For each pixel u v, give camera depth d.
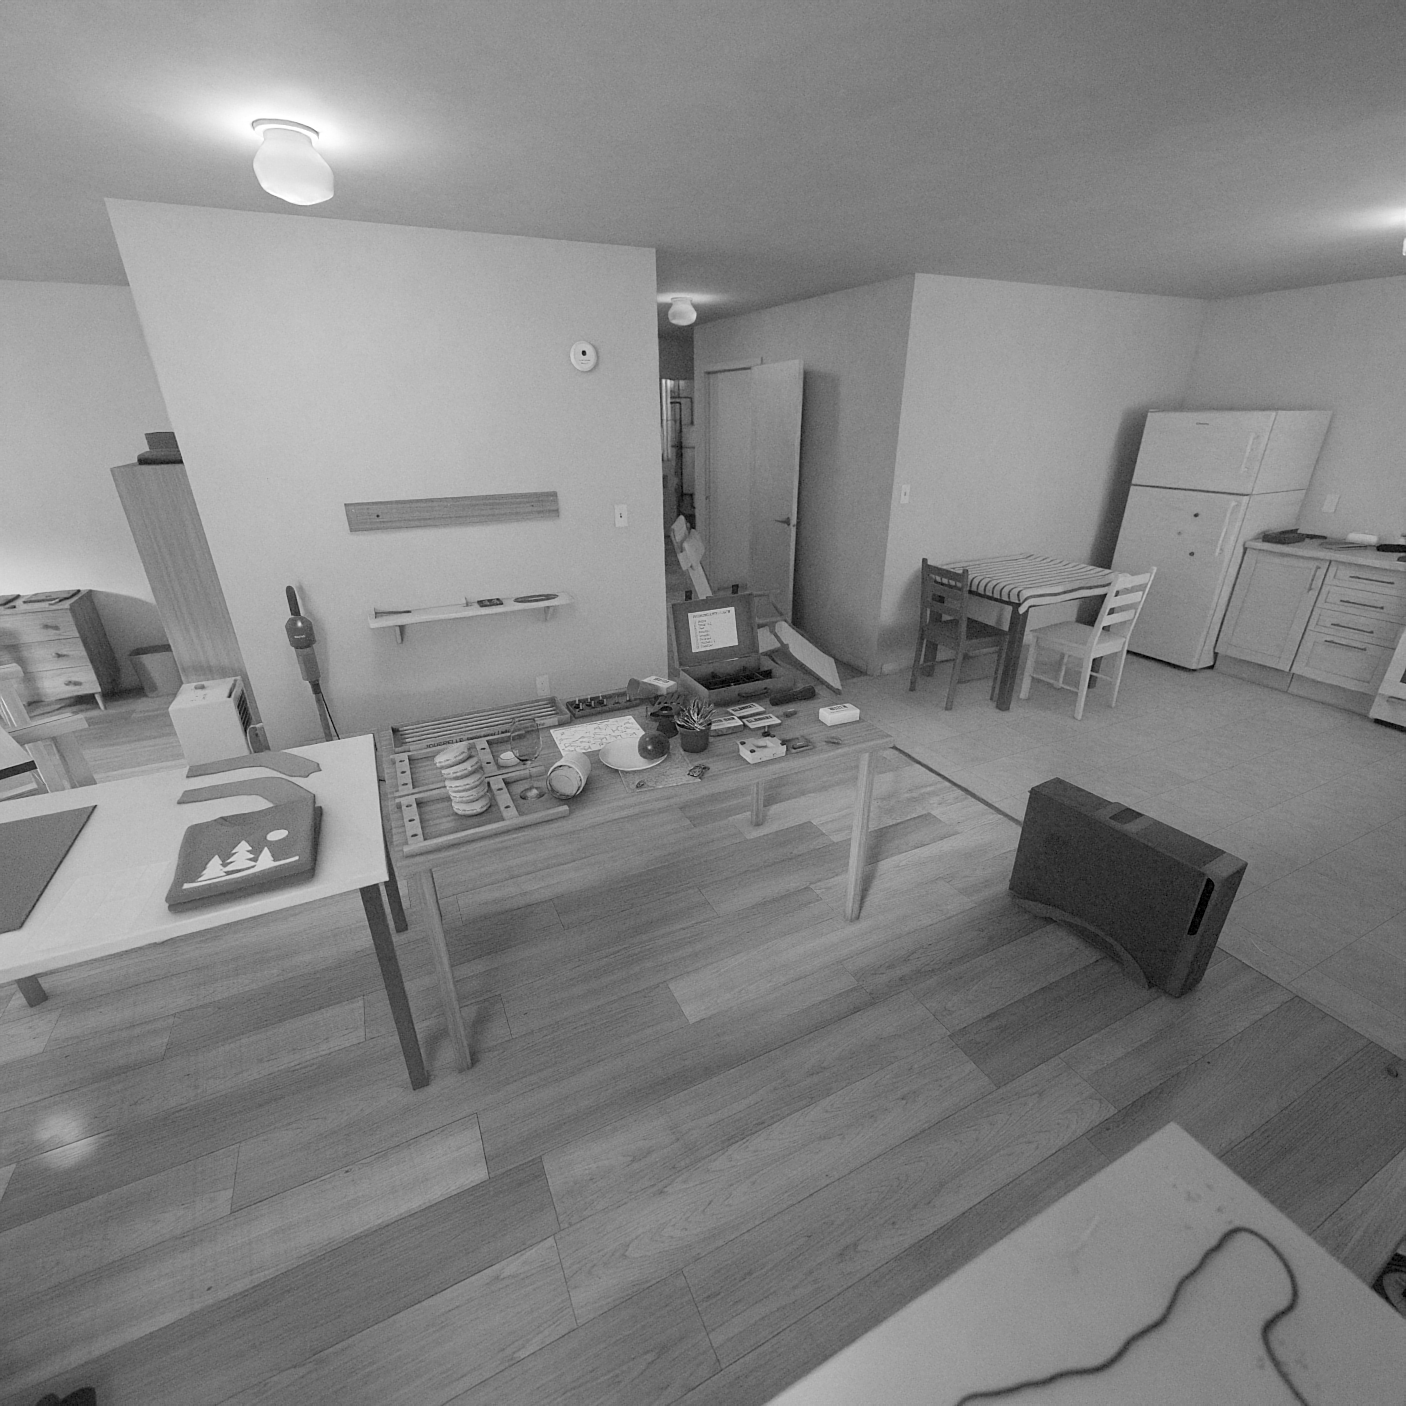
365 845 1.638
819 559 5.020
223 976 2.255
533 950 2.351
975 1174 1.654
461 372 2.949
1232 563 4.404
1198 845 2.060
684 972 2.254
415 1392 1.295
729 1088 1.868
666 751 1.983
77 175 2.084
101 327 3.918
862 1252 1.503
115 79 1.488
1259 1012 2.086
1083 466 4.868
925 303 3.826
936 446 4.225
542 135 1.814
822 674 4.023
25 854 1.609
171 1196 1.624
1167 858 2.047
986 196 2.379
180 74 1.469
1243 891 2.603
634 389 3.296
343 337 2.723
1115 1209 0.883
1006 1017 2.077
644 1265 1.484
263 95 1.570
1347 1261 1.370
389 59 1.414
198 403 2.601
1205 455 4.353
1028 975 2.229
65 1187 1.644
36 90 1.535
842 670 4.824
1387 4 1.252
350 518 2.948
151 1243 1.532
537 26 1.298
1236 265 3.612
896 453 4.113
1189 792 3.269
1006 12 1.266
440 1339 1.369
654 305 3.197
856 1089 1.862
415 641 3.275
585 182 2.193
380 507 2.983
